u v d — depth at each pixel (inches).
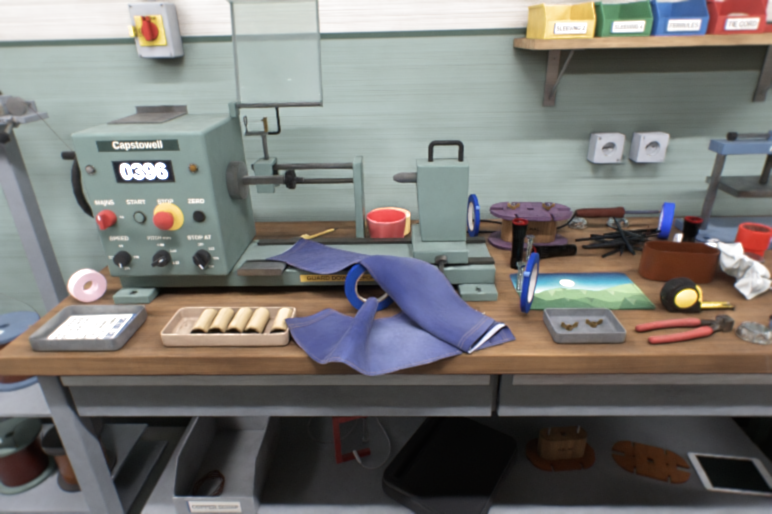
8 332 50.82
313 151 56.50
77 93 54.43
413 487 52.45
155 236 39.85
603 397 37.81
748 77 52.05
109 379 36.96
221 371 35.60
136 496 63.03
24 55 52.90
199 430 58.46
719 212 58.38
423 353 34.56
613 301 40.51
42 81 53.99
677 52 51.20
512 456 56.50
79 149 36.99
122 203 38.72
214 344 35.81
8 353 35.91
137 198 38.52
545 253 47.91
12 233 61.81
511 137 55.29
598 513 51.96
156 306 41.70
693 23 42.69
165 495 55.25
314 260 42.84
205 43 51.96
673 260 42.61
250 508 51.96
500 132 55.09
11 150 51.93
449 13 50.20
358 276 38.26
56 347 35.67
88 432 41.89
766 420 67.41
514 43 50.55
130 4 48.03
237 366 35.38
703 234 48.75
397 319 38.42
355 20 50.68
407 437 62.32
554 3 49.58
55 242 62.19
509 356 34.43
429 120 54.72
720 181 50.61
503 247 50.57
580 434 57.66
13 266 63.78
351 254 44.28
